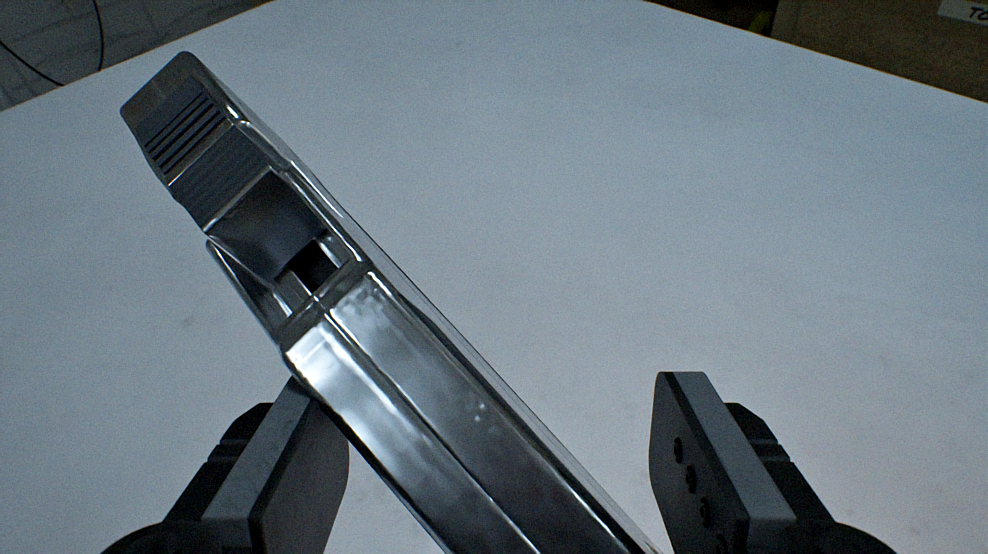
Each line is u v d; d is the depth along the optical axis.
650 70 0.756
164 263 0.578
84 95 0.801
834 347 0.469
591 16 0.862
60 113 0.775
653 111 0.696
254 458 0.080
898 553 0.368
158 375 0.491
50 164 0.700
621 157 0.643
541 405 0.451
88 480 0.433
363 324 0.094
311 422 0.089
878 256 0.528
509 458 0.088
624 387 0.457
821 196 0.584
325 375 0.093
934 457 0.406
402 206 0.612
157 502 0.419
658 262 0.540
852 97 0.690
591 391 0.456
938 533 0.374
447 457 0.089
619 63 0.772
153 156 0.118
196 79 0.128
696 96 0.711
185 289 0.553
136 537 0.066
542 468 0.087
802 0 0.962
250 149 0.111
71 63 1.909
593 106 0.710
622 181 0.617
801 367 0.459
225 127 0.115
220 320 0.526
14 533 0.411
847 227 0.554
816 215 0.567
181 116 0.120
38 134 0.744
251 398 0.471
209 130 0.117
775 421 0.431
